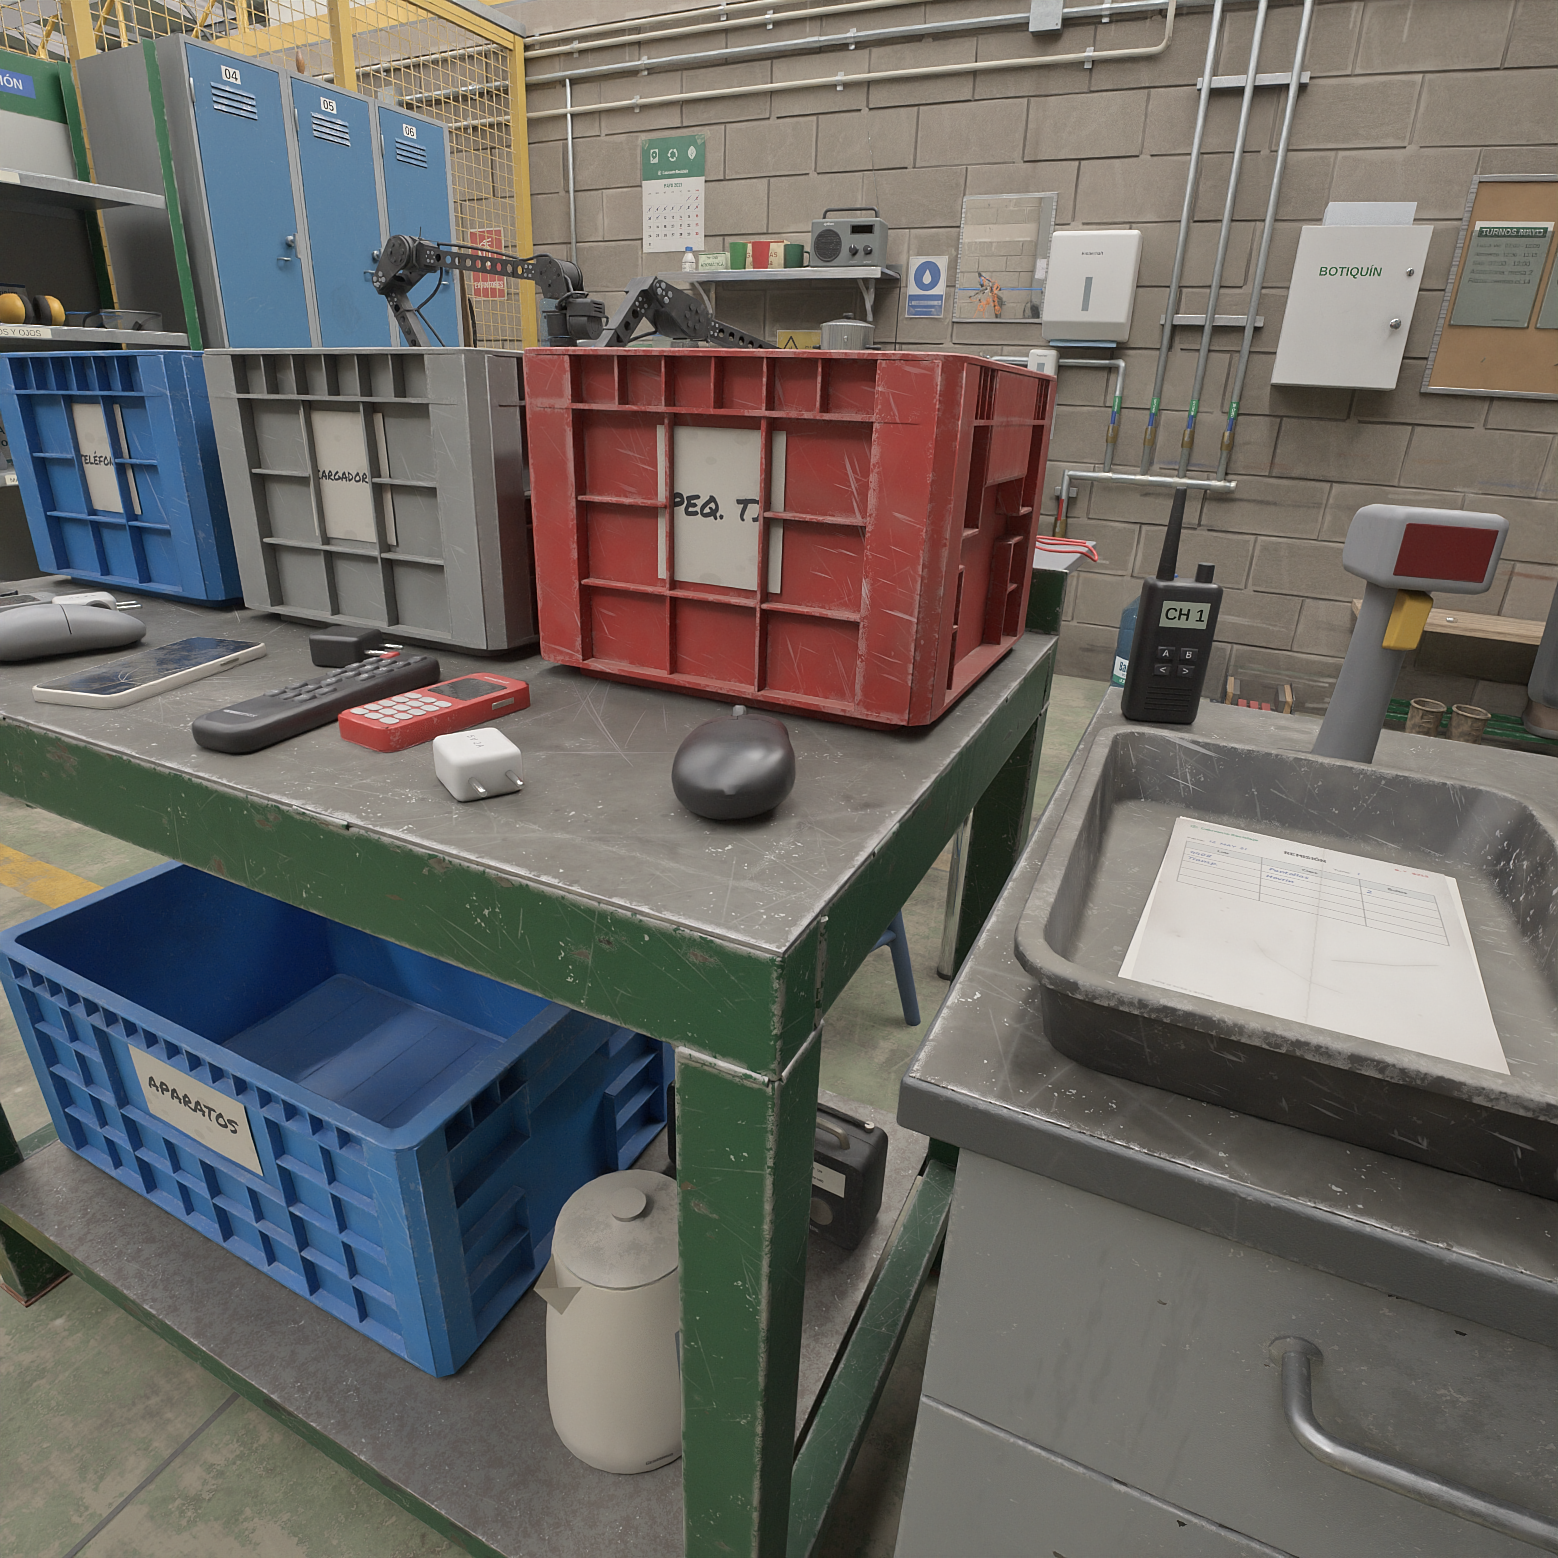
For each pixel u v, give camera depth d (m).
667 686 0.642
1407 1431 0.327
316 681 0.579
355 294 2.689
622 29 3.572
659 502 0.580
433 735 0.536
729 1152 0.397
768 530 0.561
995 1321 0.397
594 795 0.472
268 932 1.195
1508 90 2.540
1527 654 2.991
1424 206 2.718
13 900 1.830
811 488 0.542
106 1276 0.867
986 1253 0.386
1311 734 0.734
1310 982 0.387
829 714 0.594
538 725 0.567
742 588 0.583
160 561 0.840
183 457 0.761
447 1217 0.737
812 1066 0.410
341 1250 0.805
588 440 0.597
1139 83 2.924
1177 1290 0.350
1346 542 0.582
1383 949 0.414
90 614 0.670
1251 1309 0.338
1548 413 2.757
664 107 3.609
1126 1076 0.339
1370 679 0.588
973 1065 0.349
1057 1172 0.325
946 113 3.195
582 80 3.713
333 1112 0.712
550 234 4.013
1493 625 2.825
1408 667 3.160
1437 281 2.768
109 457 0.820
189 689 0.610
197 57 2.148
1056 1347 0.387
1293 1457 0.353
